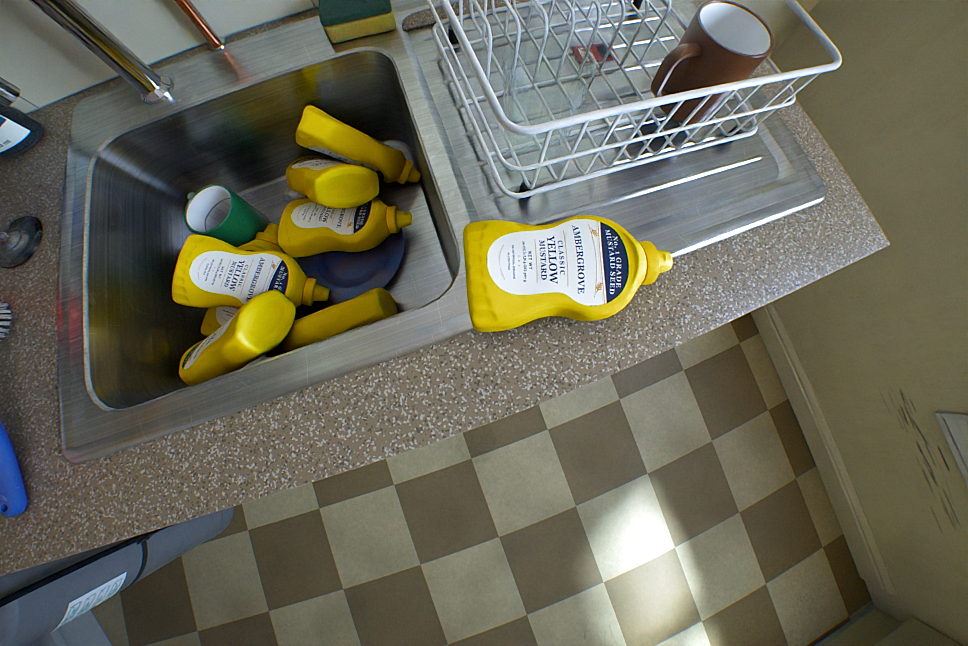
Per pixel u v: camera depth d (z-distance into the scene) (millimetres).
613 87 379
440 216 393
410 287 482
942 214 594
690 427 1134
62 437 259
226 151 437
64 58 328
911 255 674
